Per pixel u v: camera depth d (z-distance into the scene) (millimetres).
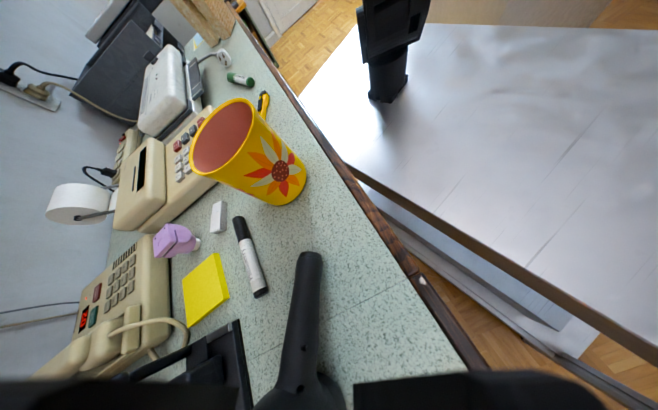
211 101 401
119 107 533
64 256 331
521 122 192
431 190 207
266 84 327
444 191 202
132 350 189
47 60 500
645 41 171
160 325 218
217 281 214
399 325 137
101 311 248
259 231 223
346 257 169
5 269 273
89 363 176
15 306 264
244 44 426
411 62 276
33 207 331
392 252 155
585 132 169
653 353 131
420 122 239
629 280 133
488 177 189
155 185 268
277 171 163
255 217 234
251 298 198
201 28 466
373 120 271
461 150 208
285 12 1834
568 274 146
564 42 199
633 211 142
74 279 326
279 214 219
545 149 177
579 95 179
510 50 221
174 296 250
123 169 317
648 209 139
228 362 173
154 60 423
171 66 381
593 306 136
